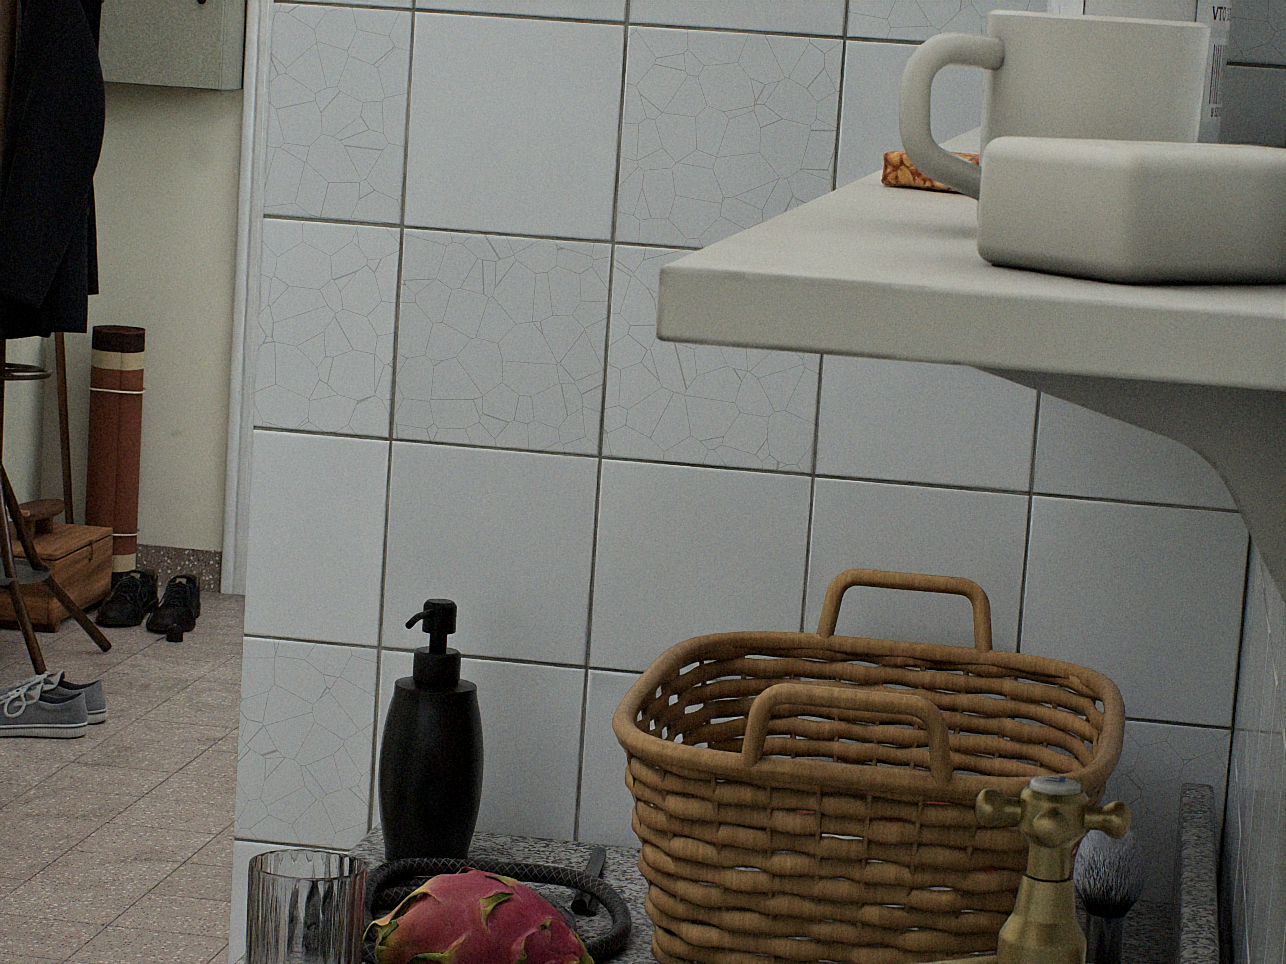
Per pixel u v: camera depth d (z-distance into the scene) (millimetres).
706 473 2314
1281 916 1423
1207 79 1389
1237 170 908
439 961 1916
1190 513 2264
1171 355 844
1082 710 2193
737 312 860
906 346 854
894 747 2249
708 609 2326
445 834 2235
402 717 2229
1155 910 2258
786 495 2307
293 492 2363
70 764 6177
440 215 2319
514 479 2336
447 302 2327
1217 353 842
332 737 2383
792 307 858
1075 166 900
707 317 862
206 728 6541
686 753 1887
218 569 7974
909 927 1896
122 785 6044
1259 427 940
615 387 2316
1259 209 915
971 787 1857
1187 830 2130
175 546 7995
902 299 853
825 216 1109
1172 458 2261
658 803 1918
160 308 7921
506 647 2353
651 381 2311
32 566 7048
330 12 2312
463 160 2312
